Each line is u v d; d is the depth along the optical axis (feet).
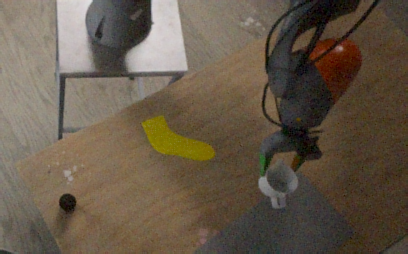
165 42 4.155
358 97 3.776
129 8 3.642
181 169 3.511
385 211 3.423
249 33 7.098
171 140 3.581
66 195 3.082
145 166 3.514
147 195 3.429
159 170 3.504
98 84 6.711
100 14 3.884
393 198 3.462
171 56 4.102
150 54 4.105
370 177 3.520
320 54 2.532
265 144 3.081
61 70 4.025
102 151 3.552
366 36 4.001
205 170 3.512
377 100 3.769
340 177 3.515
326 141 3.624
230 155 3.562
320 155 2.809
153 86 6.718
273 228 3.345
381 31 4.024
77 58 4.073
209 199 3.428
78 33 4.171
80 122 6.479
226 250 3.279
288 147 3.037
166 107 3.704
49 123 6.463
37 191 3.422
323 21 2.395
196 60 6.898
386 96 3.785
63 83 4.236
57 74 6.011
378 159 3.576
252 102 3.738
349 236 3.336
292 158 3.564
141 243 3.297
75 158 3.526
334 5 2.425
